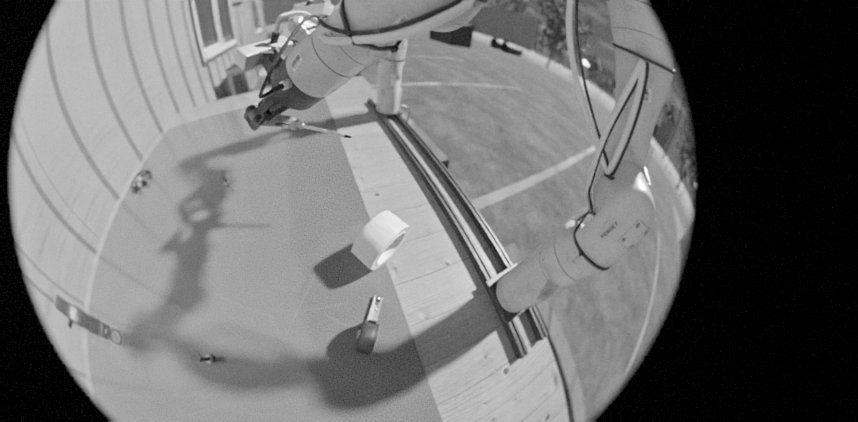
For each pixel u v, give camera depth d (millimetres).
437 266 380
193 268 358
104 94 435
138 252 355
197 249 395
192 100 1407
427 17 100
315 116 838
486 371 206
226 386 189
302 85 210
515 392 149
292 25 206
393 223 342
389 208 494
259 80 3200
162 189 537
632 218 65
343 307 328
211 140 742
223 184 555
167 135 823
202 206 492
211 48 1764
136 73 657
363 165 609
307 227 455
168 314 265
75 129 267
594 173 125
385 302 333
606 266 101
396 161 621
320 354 263
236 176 580
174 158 665
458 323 289
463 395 181
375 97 983
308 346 272
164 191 530
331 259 399
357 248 345
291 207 497
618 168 97
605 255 100
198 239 415
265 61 240
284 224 460
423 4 97
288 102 241
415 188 540
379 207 497
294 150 667
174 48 1041
